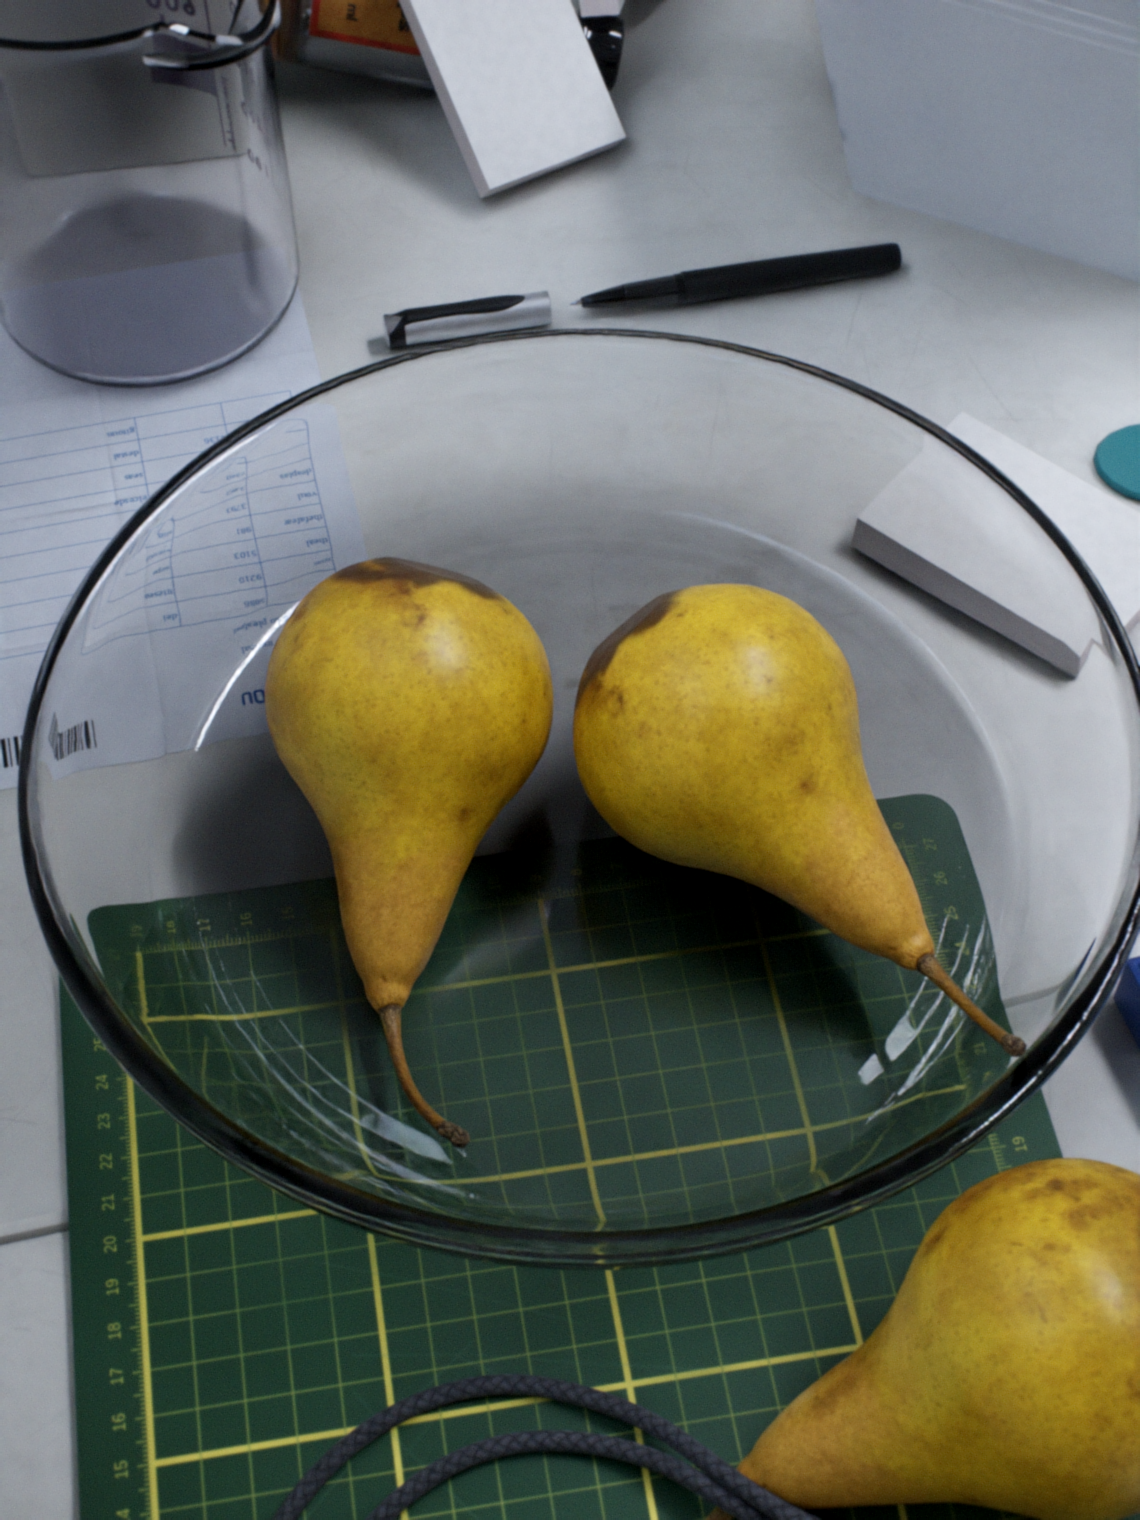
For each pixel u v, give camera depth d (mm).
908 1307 450
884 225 698
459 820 522
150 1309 498
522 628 530
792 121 726
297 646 521
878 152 686
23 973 550
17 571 621
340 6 701
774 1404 485
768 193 707
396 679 508
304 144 721
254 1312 497
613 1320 496
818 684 512
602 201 705
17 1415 488
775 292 682
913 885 519
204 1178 515
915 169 685
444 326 663
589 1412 484
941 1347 438
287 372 664
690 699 504
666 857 528
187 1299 499
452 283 685
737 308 678
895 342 669
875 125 677
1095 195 660
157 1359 491
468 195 707
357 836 520
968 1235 445
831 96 732
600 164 715
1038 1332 427
